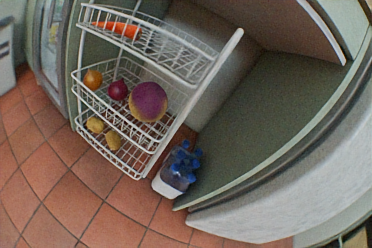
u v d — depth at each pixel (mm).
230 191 340
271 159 211
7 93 232
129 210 408
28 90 374
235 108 544
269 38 336
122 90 364
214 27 559
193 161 465
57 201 259
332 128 136
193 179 411
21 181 177
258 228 307
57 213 231
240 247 461
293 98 215
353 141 80
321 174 133
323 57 134
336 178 122
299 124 171
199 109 854
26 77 386
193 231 459
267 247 495
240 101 531
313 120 144
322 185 143
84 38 256
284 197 189
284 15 142
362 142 67
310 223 239
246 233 357
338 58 87
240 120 431
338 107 124
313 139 171
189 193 450
